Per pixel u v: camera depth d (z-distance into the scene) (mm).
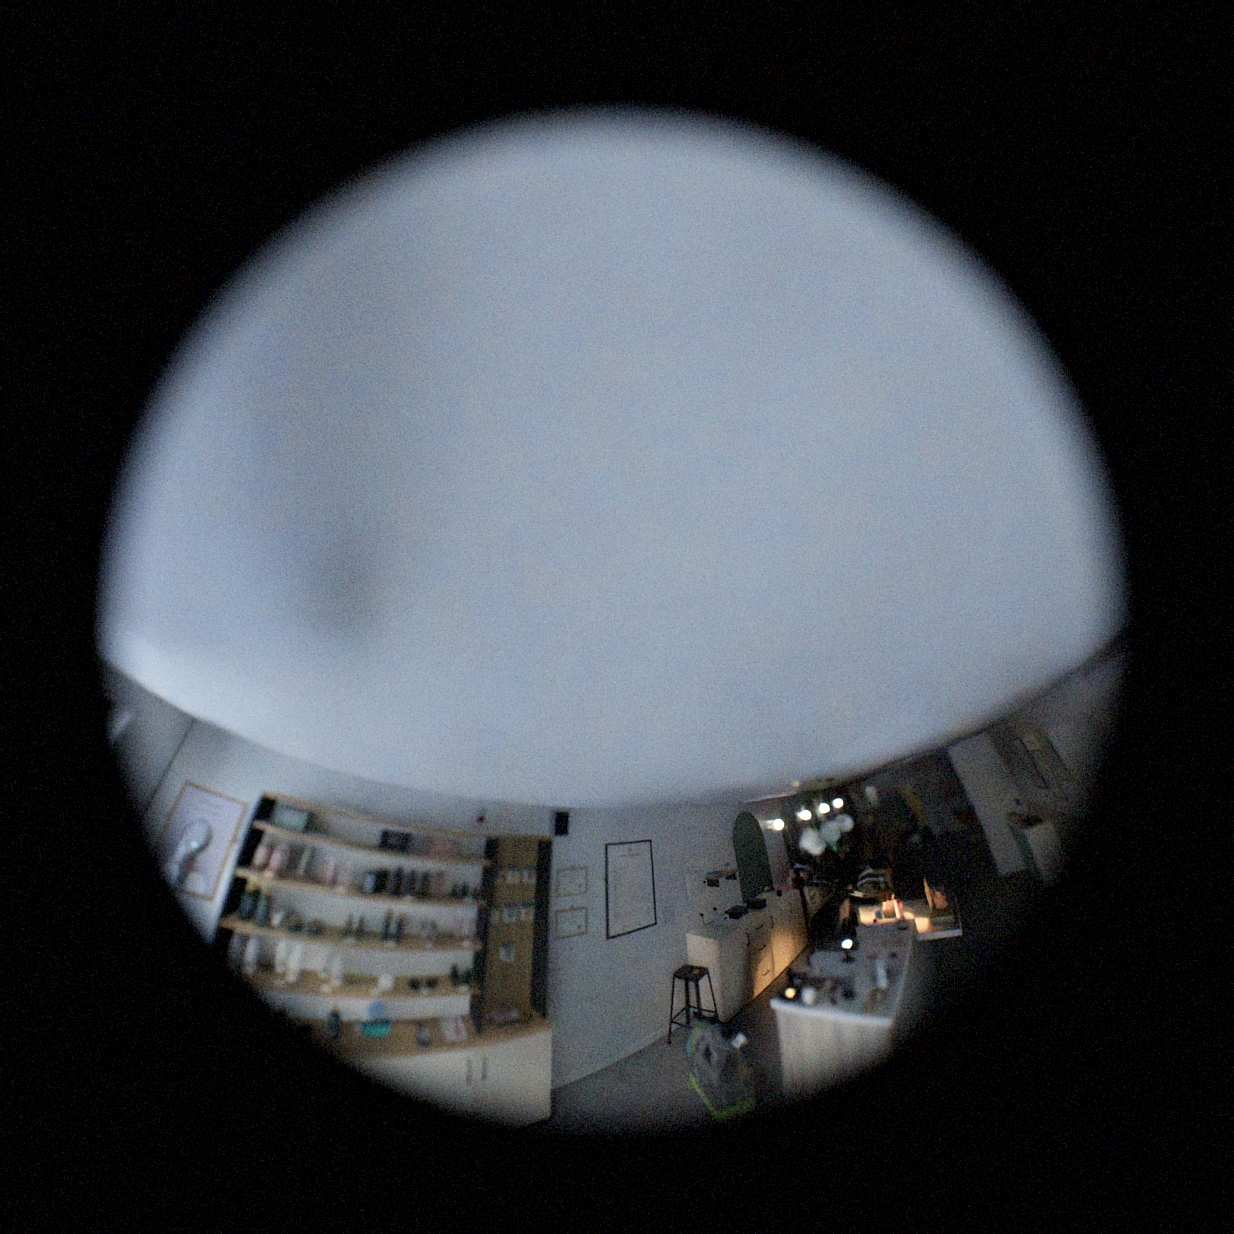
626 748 487
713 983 1567
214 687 352
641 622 198
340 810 1198
